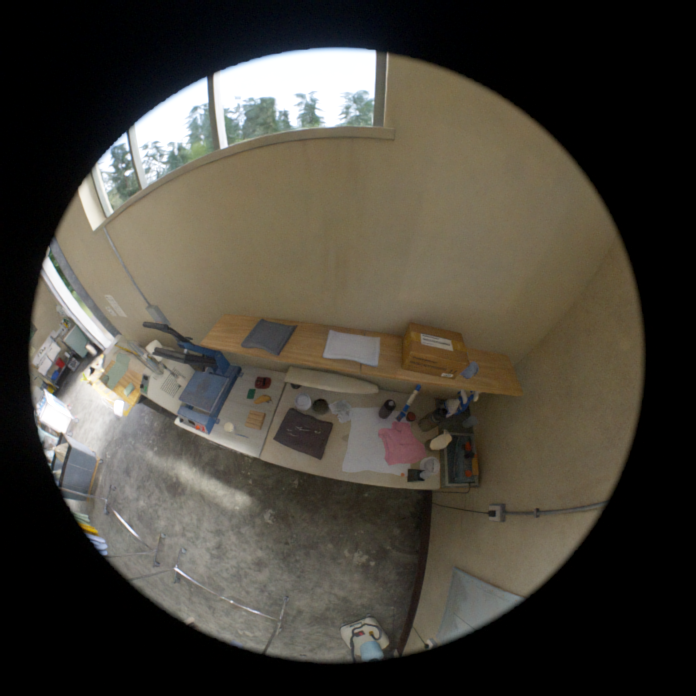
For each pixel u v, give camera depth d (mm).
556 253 329
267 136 284
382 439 1008
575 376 399
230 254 620
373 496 1455
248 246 586
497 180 268
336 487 1513
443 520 1008
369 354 730
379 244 517
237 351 749
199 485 1402
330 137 287
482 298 566
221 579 824
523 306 528
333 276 642
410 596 791
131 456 1415
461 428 1046
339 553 1123
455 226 412
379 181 370
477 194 321
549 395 524
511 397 772
